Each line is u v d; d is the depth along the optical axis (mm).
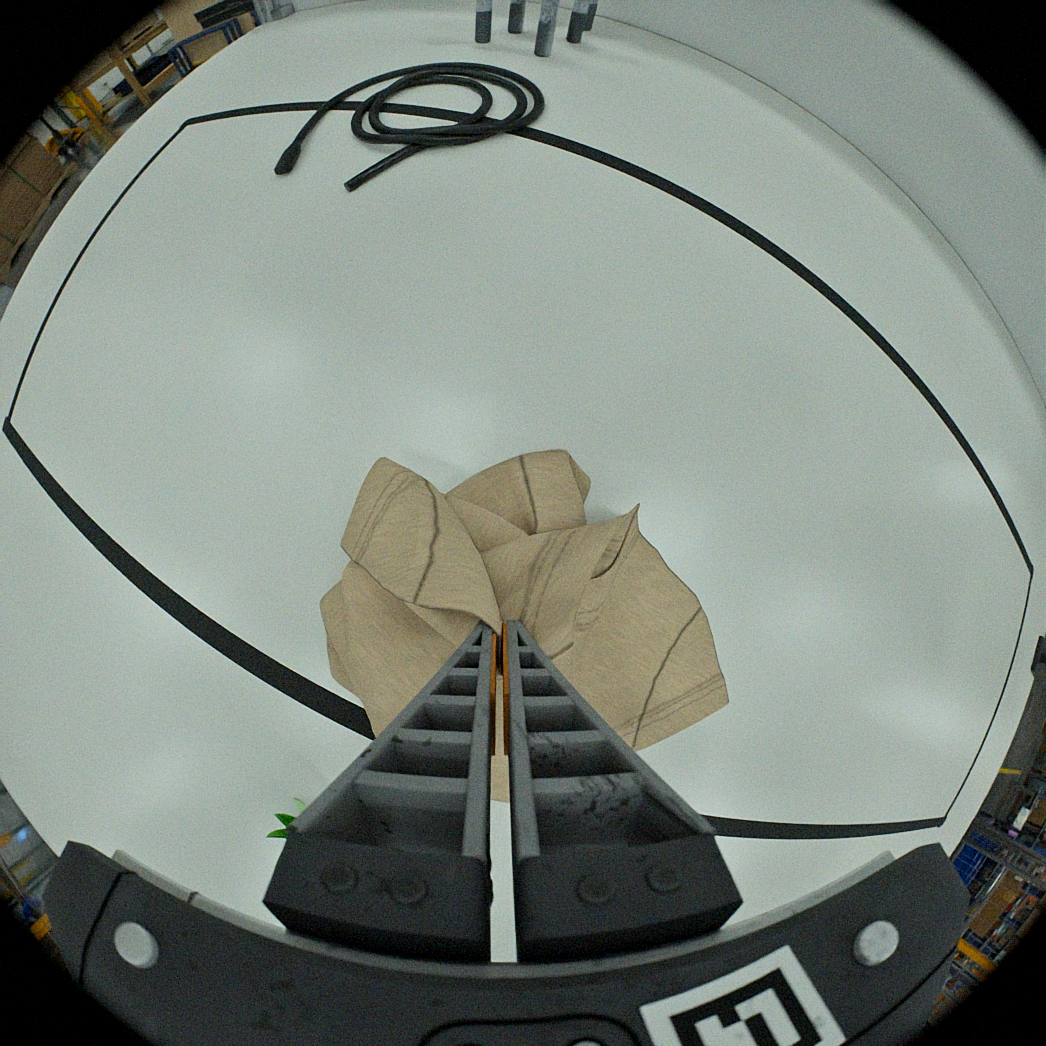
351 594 161
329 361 186
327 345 185
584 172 197
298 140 170
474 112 183
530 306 194
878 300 218
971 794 250
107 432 171
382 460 168
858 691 214
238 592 182
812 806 212
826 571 209
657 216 201
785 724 208
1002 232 143
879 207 225
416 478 166
